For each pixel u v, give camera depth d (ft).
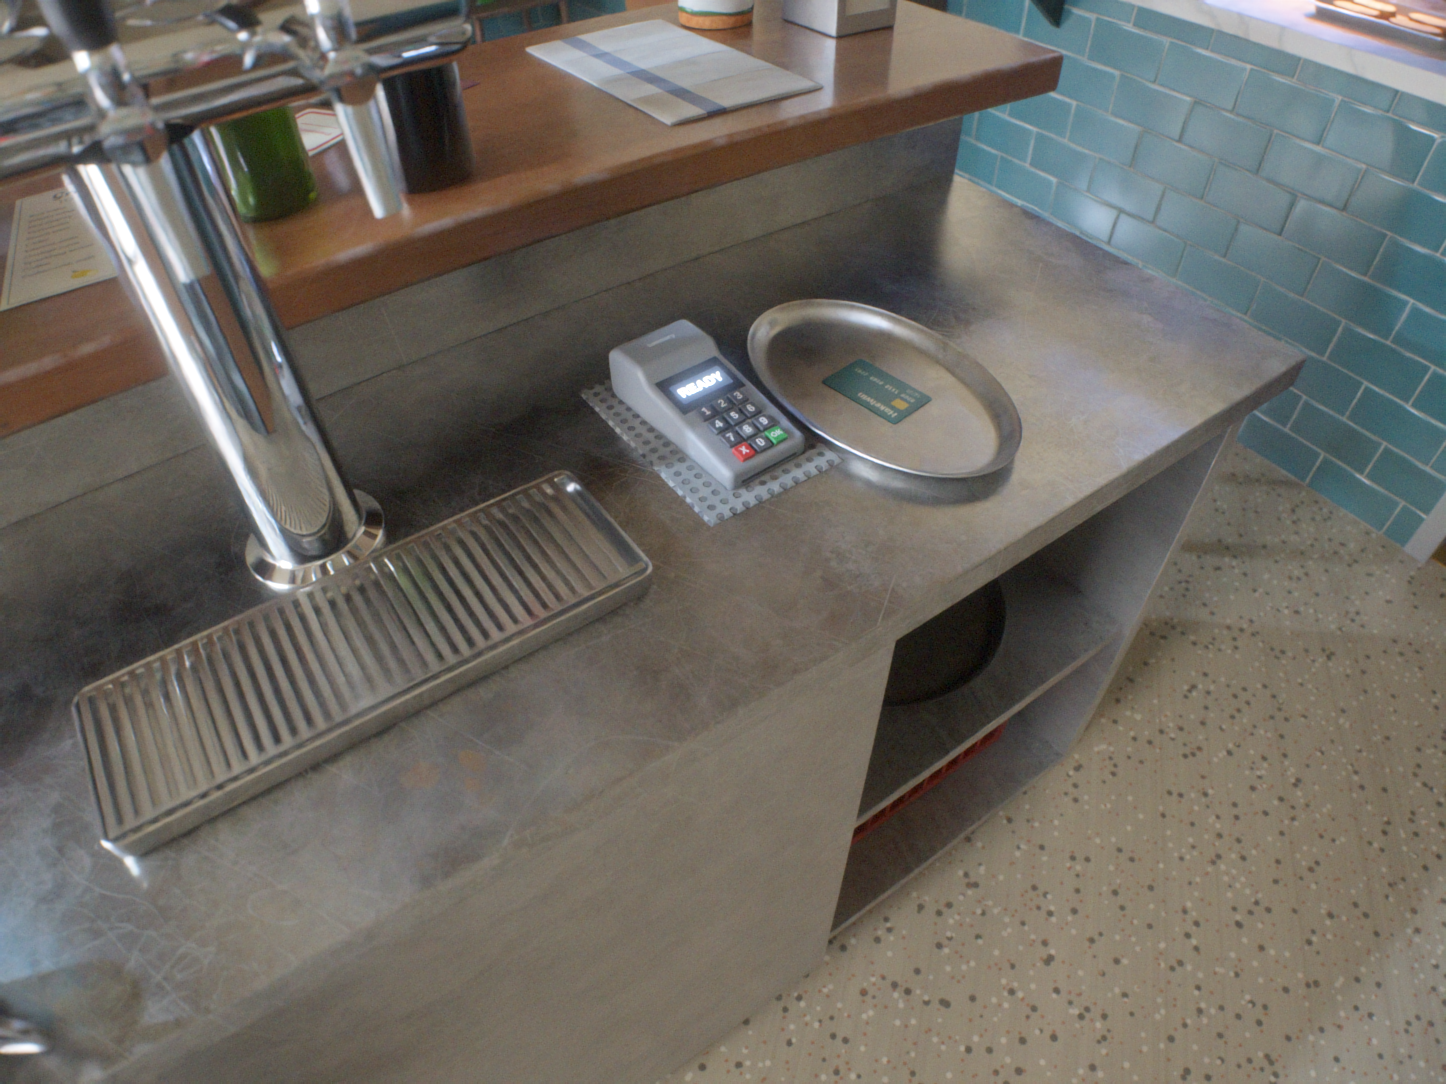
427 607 2.033
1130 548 3.621
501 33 12.626
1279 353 2.731
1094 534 3.762
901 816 4.406
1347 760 4.990
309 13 1.181
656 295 2.965
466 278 2.660
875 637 2.030
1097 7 6.262
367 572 2.086
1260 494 6.564
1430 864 4.528
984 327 2.818
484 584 1.992
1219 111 5.888
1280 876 4.527
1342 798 4.824
